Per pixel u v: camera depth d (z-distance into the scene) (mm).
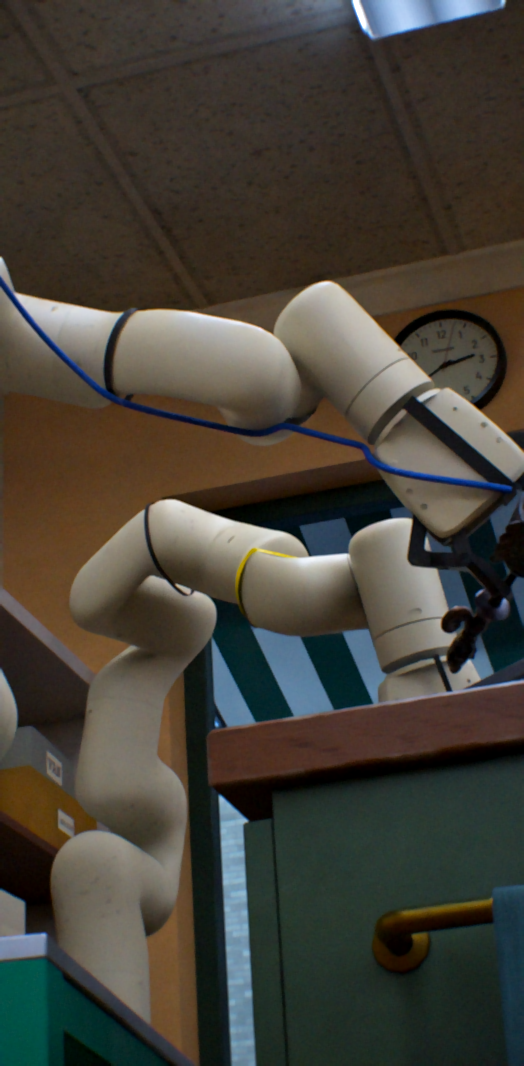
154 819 2089
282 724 1109
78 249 4264
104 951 1955
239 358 1531
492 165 4066
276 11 3593
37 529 4472
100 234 4216
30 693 4042
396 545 1728
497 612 1570
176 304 4490
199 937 4056
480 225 4266
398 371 1562
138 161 3986
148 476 4442
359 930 1060
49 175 4013
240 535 1960
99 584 2024
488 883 1049
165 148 3952
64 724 4195
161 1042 1482
